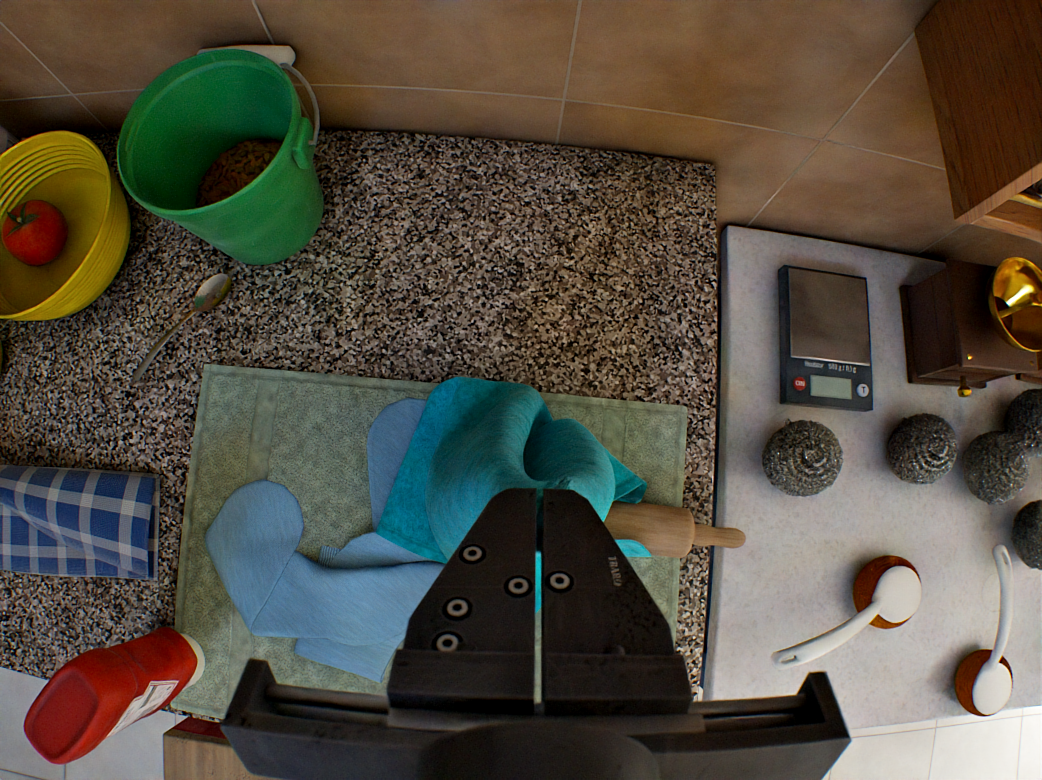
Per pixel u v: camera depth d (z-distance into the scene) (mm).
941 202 572
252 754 128
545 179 561
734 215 678
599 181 563
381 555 484
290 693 136
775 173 578
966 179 310
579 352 532
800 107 469
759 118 494
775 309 675
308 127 416
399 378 521
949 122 323
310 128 420
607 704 127
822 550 627
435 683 129
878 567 593
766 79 442
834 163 543
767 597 616
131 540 467
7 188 481
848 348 646
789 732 122
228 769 454
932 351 626
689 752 119
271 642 472
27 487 452
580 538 181
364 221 546
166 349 517
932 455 598
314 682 468
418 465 488
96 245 446
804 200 622
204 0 387
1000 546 548
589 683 130
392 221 547
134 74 470
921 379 657
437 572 468
